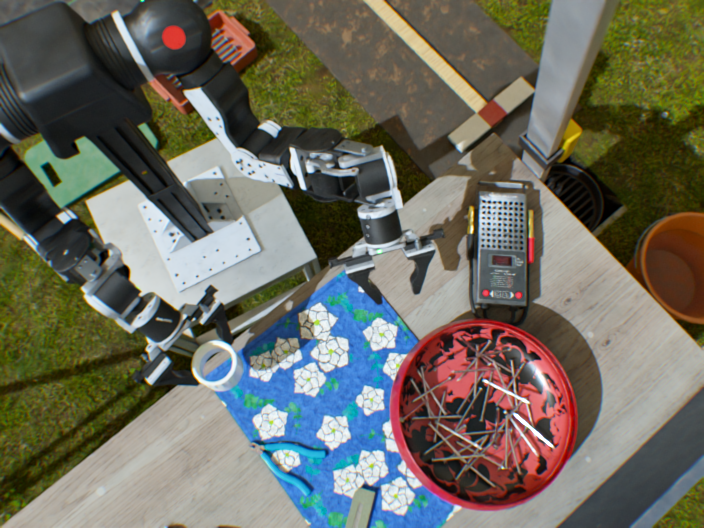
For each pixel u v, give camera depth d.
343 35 2.168
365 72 2.131
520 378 1.034
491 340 1.040
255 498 1.004
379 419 1.031
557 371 0.993
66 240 0.873
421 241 0.898
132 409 1.856
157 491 1.007
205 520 0.996
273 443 1.022
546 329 1.071
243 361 1.056
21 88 0.744
